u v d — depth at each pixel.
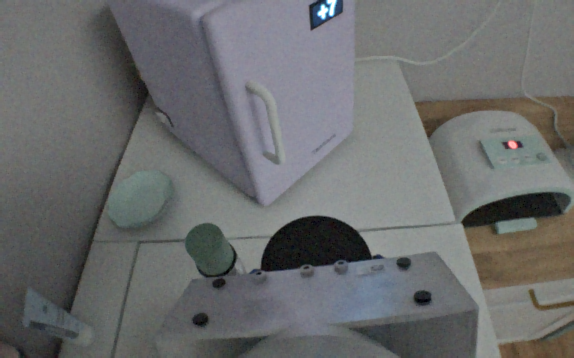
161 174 0.485
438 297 0.115
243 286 0.147
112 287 0.401
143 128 0.583
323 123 0.427
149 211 0.463
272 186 0.418
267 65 0.306
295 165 0.431
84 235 0.460
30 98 0.368
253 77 0.302
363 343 0.092
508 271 0.473
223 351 0.116
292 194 0.458
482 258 0.491
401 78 0.586
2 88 0.325
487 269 0.480
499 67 0.665
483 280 0.470
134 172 0.519
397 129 0.510
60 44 0.421
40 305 0.300
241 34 0.266
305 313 0.120
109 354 0.350
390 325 0.109
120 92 0.581
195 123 0.420
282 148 0.337
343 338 0.092
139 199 0.479
